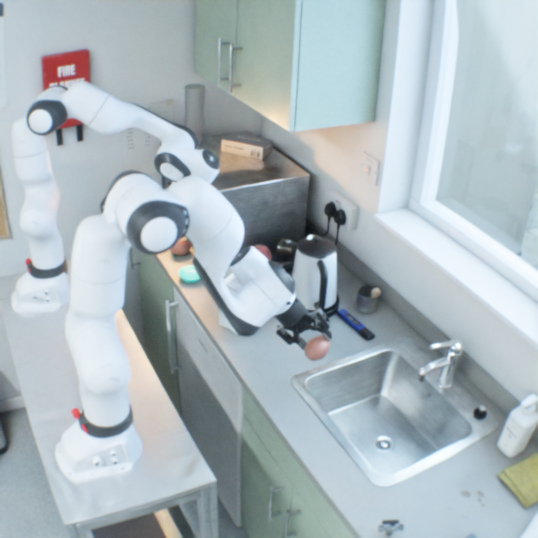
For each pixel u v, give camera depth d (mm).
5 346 2525
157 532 1932
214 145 2372
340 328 1904
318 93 1737
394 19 1668
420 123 1883
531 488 1329
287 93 1714
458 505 1320
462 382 1699
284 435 1522
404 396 1807
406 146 1903
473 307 1662
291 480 1598
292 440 1508
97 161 2329
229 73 1926
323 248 1872
